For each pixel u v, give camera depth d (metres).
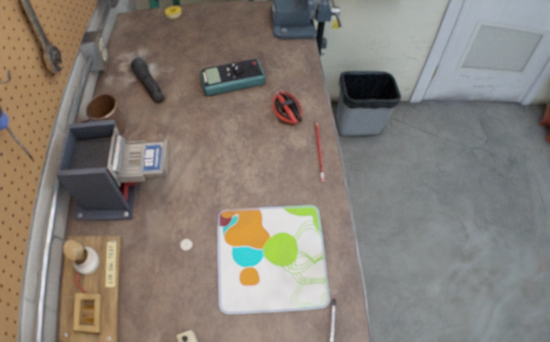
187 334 0.690
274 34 1.153
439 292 1.625
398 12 1.652
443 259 1.708
